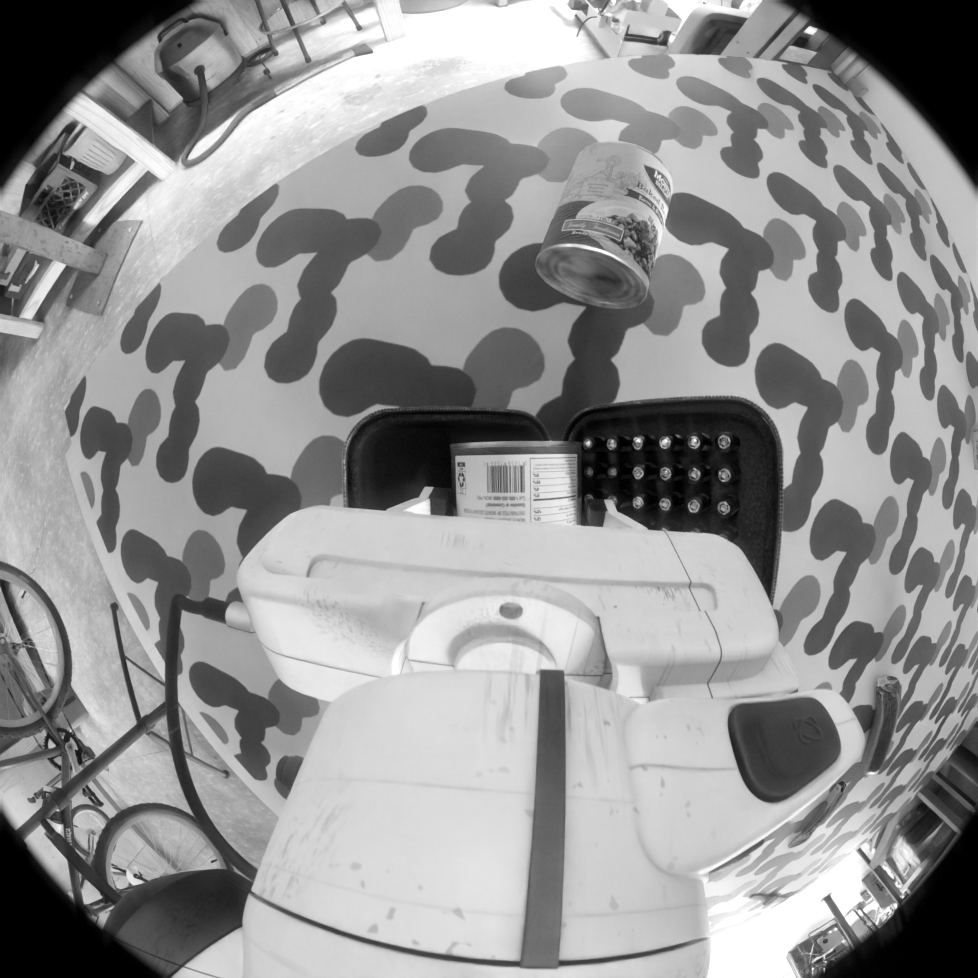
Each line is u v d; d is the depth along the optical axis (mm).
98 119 381
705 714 59
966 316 228
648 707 58
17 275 640
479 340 262
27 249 498
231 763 323
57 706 645
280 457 275
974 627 290
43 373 980
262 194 245
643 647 98
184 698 312
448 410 223
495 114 233
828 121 205
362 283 257
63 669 751
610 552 141
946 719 316
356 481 203
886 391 255
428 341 263
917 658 294
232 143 863
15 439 1024
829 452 265
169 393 269
